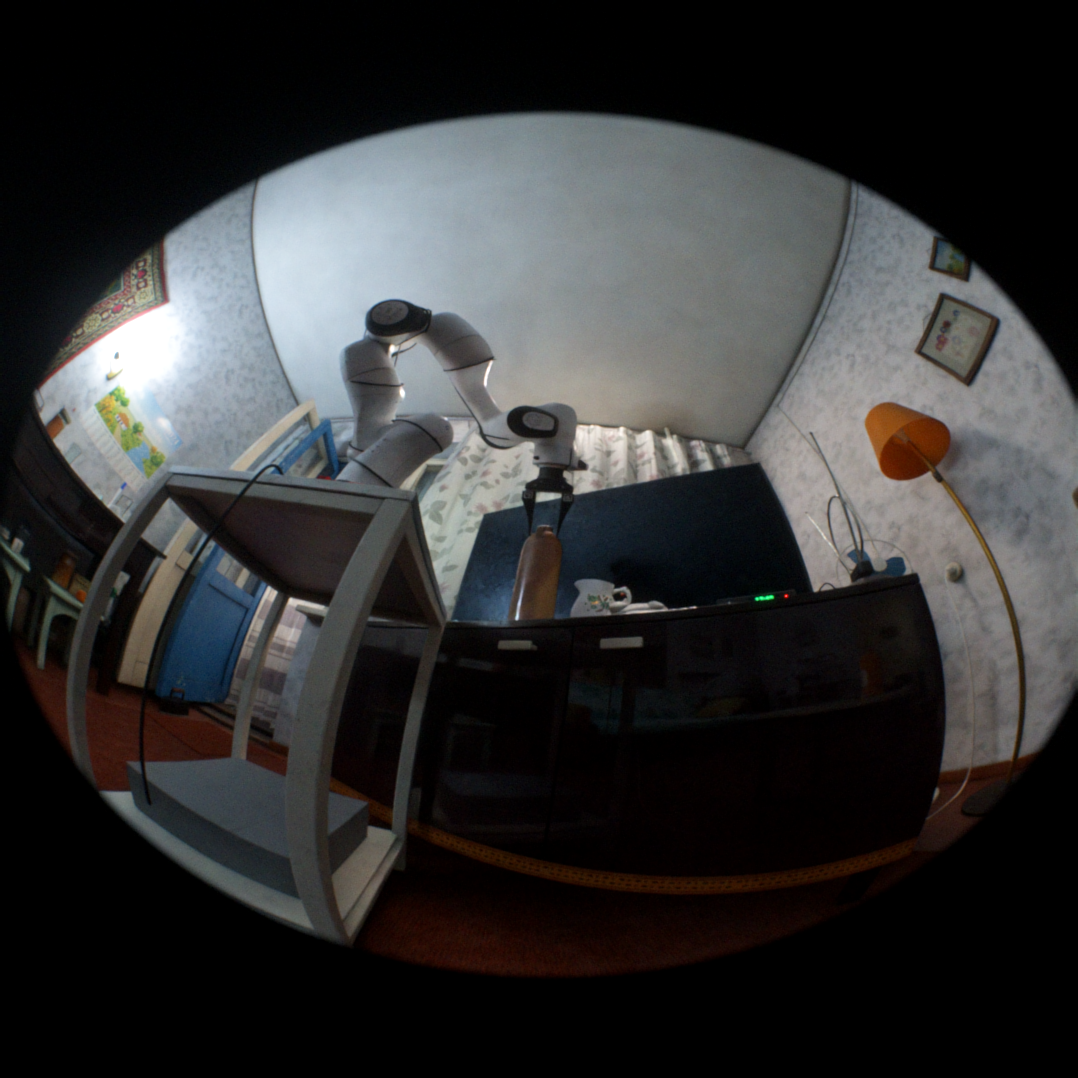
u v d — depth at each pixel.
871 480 1.064
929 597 0.707
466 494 1.644
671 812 0.283
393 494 0.282
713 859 0.196
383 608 0.619
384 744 0.522
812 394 1.410
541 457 0.717
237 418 1.532
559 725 0.441
